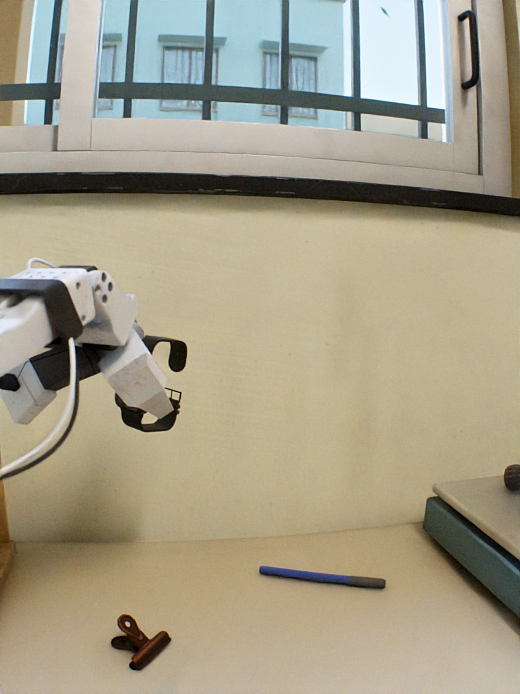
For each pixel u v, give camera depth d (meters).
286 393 0.681
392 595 0.540
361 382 0.695
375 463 0.713
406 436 0.716
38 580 0.545
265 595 0.545
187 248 0.640
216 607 0.521
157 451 0.663
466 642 0.452
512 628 0.465
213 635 0.475
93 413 0.644
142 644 0.440
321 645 0.461
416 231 0.684
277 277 0.662
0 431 0.628
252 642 0.466
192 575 0.580
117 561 0.600
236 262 0.652
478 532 0.560
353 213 0.668
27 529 0.647
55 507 0.649
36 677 0.395
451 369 0.715
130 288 0.635
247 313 0.661
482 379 0.726
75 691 0.385
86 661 0.424
